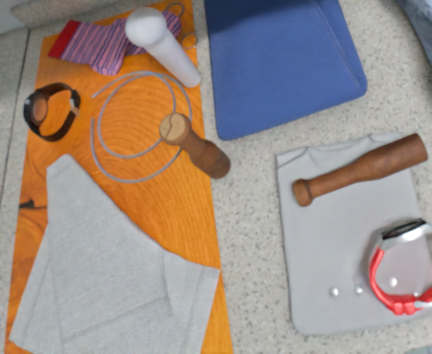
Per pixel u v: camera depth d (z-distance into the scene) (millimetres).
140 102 509
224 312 363
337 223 392
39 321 373
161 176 450
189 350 346
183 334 354
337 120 461
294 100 448
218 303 369
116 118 501
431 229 335
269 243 396
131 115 501
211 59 511
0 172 480
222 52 506
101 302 377
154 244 400
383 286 352
